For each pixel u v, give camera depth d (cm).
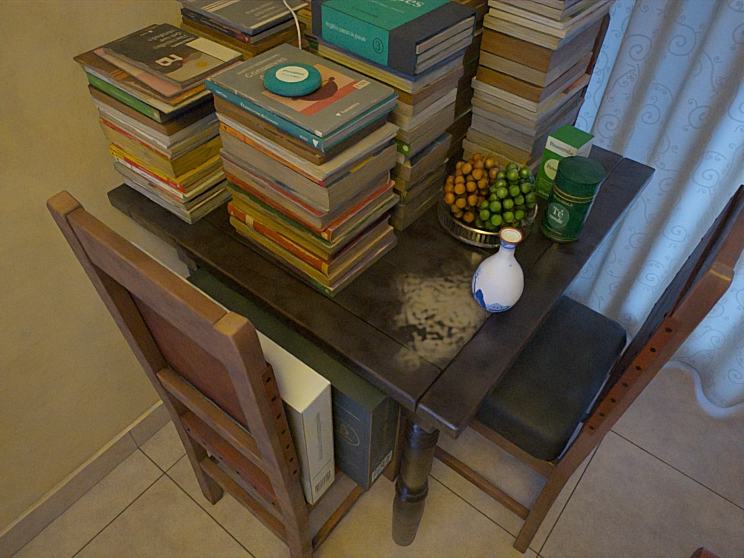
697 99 127.3
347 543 143.4
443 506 150.5
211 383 93.5
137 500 149.3
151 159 98.2
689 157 138.5
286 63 81.2
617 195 113.5
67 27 92.0
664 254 165.8
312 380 84.4
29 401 121.7
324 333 88.0
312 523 146.5
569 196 96.2
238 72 82.1
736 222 77.2
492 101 107.8
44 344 117.8
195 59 90.1
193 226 103.8
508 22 96.6
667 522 149.2
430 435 101.2
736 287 156.7
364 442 94.1
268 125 79.2
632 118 145.7
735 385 163.1
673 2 122.9
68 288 116.0
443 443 162.7
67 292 116.3
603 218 108.6
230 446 112.7
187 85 86.1
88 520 145.5
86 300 121.1
